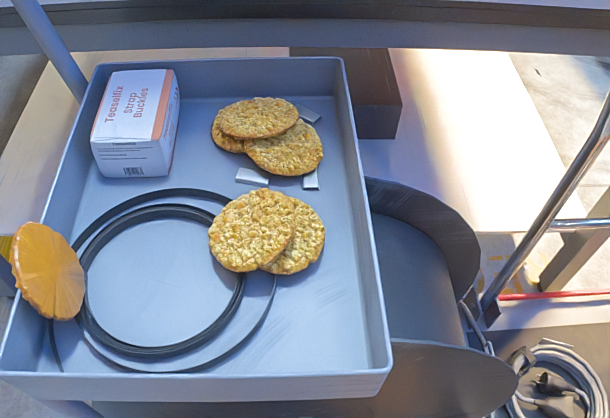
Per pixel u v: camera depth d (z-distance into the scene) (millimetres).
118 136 448
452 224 651
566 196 652
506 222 1077
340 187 478
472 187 1141
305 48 1287
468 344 946
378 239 591
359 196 420
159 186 477
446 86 1378
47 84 1378
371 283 372
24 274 325
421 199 605
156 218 453
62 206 420
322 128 530
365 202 396
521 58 1878
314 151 483
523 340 945
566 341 942
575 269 1113
